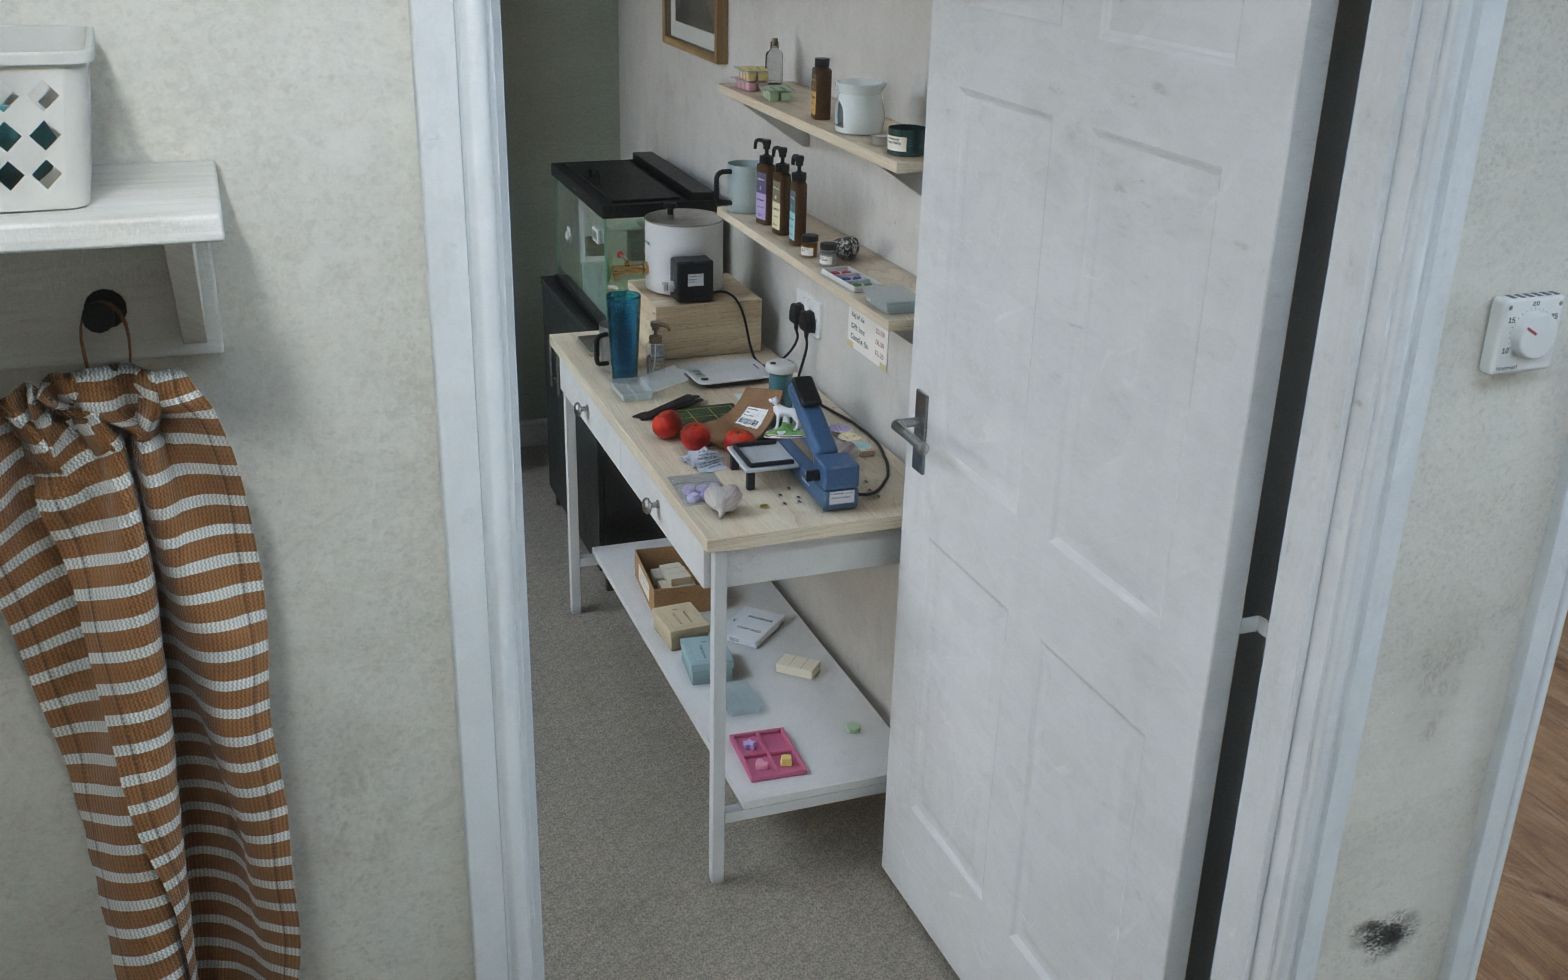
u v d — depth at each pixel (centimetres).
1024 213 225.8
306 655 132.0
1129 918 220.0
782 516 282.4
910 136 260.8
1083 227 211.0
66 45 106.7
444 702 138.4
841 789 307.8
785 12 348.3
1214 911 225.9
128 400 112.4
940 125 248.1
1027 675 241.2
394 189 120.1
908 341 283.9
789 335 370.0
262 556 127.4
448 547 131.1
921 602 276.8
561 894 301.3
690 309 365.6
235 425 122.6
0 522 111.3
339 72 115.4
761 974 281.0
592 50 487.1
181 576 117.3
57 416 110.9
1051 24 213.0
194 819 132.2
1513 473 175.5
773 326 380.2
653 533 423.8
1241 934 195.6
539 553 447.6
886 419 320.1
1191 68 183.6
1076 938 236.0
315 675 133.0
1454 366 166.2
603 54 488.8
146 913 123.4
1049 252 220.0
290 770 135.6
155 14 109.7
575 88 489.7
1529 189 160.5
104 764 120.6
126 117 111.5
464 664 135.8
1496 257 162.4
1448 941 203.8
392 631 134.0
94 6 108.2
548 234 504.3
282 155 116.2
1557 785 345.5
